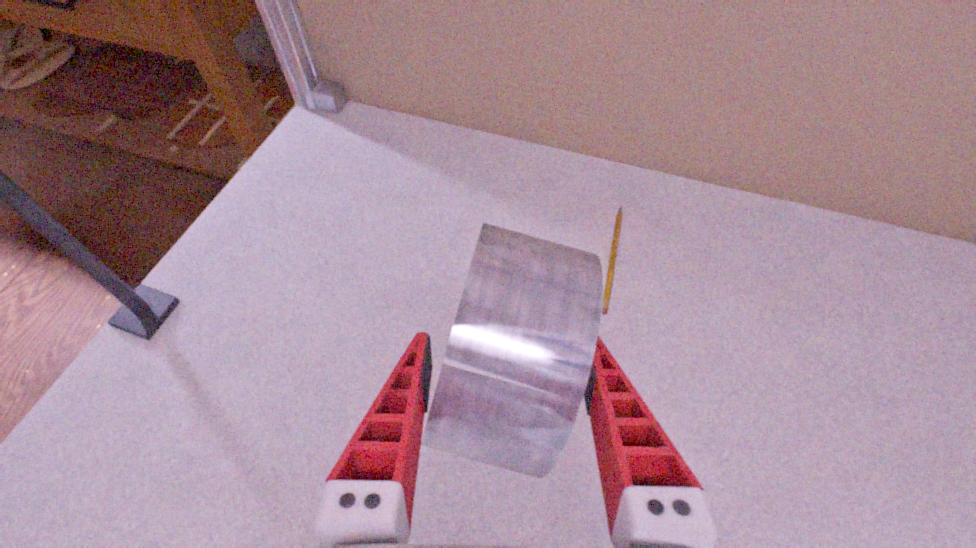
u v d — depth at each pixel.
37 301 1.555
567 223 0.702
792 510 0.494
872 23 0.509
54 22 1.153
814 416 0.542
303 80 0.813
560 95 0.707
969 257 0.643
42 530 0.513
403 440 0.157
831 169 0.646
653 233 0.686
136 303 0.620
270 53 1.931
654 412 0.552
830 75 0.560
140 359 0.615
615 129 0.718
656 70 0.629
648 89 0.652
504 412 0.185
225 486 0.529
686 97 0.642
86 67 1.878
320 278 0.669
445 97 0.786
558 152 0.779
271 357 0.609
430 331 0.619
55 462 0.551
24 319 1.521
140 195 1.785
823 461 0.517
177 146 1.615
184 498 0.524
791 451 0.524
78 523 0.516
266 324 0.634
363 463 0.159
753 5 0.535
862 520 0.486
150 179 1.827
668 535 0.134
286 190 0.760
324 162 0.789
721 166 0.702
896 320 0.600
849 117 0.588
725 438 0.534
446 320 0.626
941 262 0.641
